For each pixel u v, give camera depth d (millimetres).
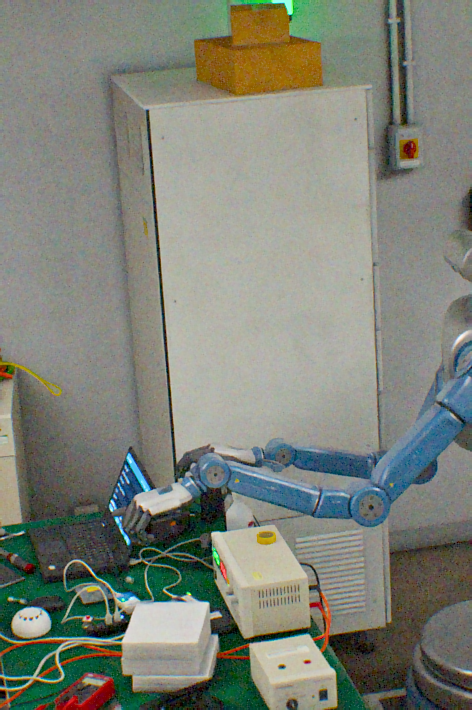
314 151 4819
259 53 4748
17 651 3945
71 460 5745
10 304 5539
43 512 5779
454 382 4308
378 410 5116
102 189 5493
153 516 4153
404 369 5914
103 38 5350
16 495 5101
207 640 3829
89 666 3850
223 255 4852
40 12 5283
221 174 4780
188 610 3824
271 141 4783
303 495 4248
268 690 3563
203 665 3739
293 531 5160
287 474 5099
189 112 4708
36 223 5478
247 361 4964
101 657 3889
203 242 4828
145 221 4933
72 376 5658
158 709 3567
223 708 3623
